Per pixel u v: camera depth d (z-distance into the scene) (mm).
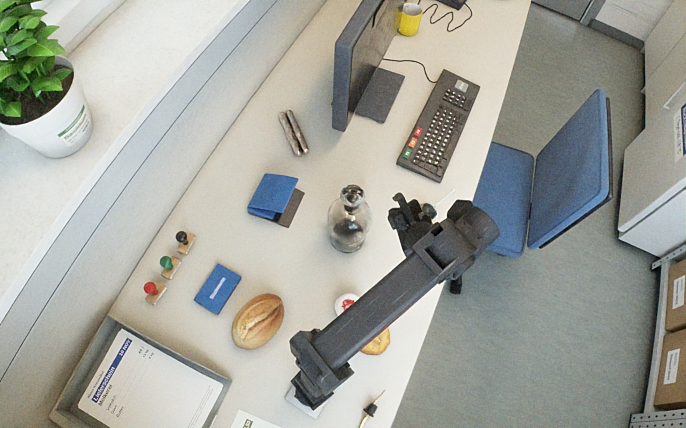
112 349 958
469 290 1864
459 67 1444
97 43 627
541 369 1720
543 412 1640
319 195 1186
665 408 1520
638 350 1770
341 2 1568
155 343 977
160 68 605
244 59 1188
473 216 635
